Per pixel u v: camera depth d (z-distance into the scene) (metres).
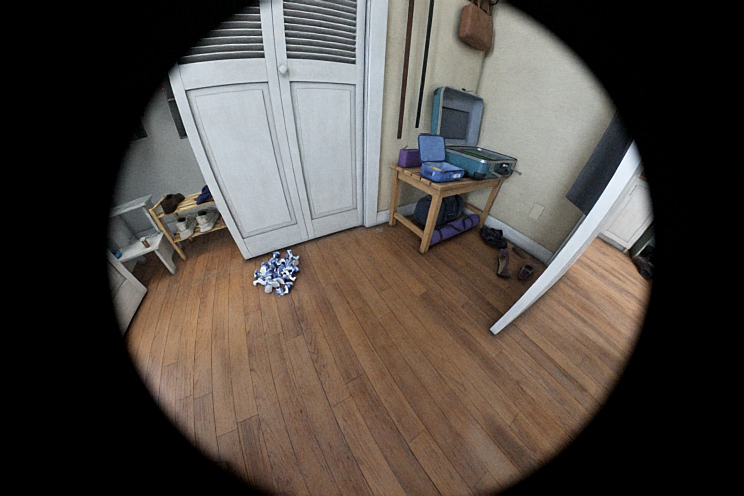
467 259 1.181
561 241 1.055
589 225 0.371
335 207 1.200
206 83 0.500
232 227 0.889
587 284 1.018
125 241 0.779
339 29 0.626
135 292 0.676
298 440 0.443
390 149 1.131
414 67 0.871
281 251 1.138
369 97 0.850
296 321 0.777
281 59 0.592
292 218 1.079
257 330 0.720
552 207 1.050
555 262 0.474
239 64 0.525
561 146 0.884
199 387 0.500
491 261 1.177
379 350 0.706
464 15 0.733
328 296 0.899
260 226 0.985
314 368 0.630
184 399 0.454
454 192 0.999
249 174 0.803
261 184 0.863
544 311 0.862
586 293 0.959
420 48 0.814
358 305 0.870
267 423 0.465
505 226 1.390
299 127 0.812
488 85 1.102
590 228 0.370
